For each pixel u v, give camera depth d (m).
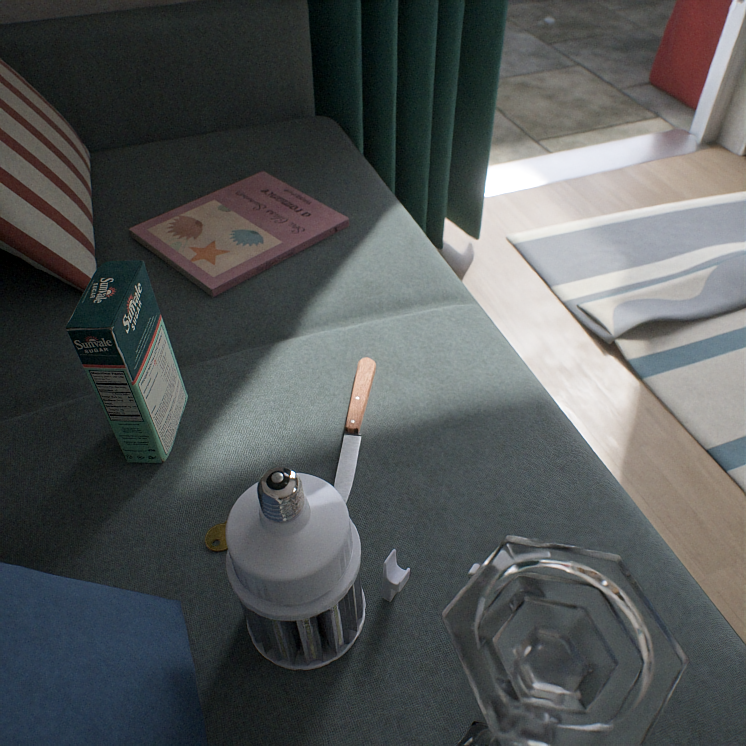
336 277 0.876
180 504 0.631
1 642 0.354
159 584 0.575
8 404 0.739
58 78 1.077
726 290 1.543
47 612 0.398
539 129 2.146
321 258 0.905
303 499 0.439
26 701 0.339
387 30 1.234
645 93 2.336
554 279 1.593
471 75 1.431
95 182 1.055
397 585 0.536
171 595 0.568
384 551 0.596
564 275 1.603
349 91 1.286
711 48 2.109
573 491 0.647
